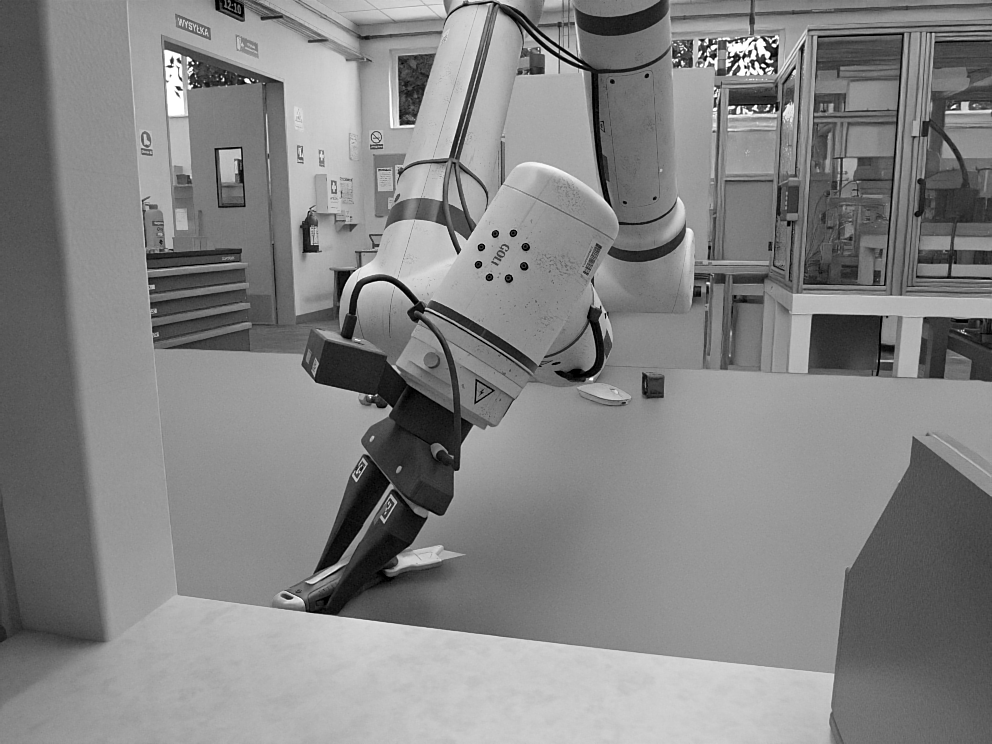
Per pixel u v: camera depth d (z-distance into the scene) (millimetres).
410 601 591
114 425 193
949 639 101
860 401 1261
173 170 10530
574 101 4381
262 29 7417
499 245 561
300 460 953
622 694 172
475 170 793
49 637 196
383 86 9670
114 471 194
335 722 163
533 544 697
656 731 159
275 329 7984
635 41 1001
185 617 207
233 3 6835
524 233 558
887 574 127
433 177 771
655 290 1355
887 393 1321
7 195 175
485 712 166
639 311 1417
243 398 1304
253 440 1044
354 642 195
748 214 4285
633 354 4575
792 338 3207
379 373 542
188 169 10522
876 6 8222
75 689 173
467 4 878
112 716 164
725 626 550
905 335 3100
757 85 4122
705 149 4265
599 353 658
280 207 8122
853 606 146
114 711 165
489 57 848
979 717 90
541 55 4626
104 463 190
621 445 1014
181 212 10667
